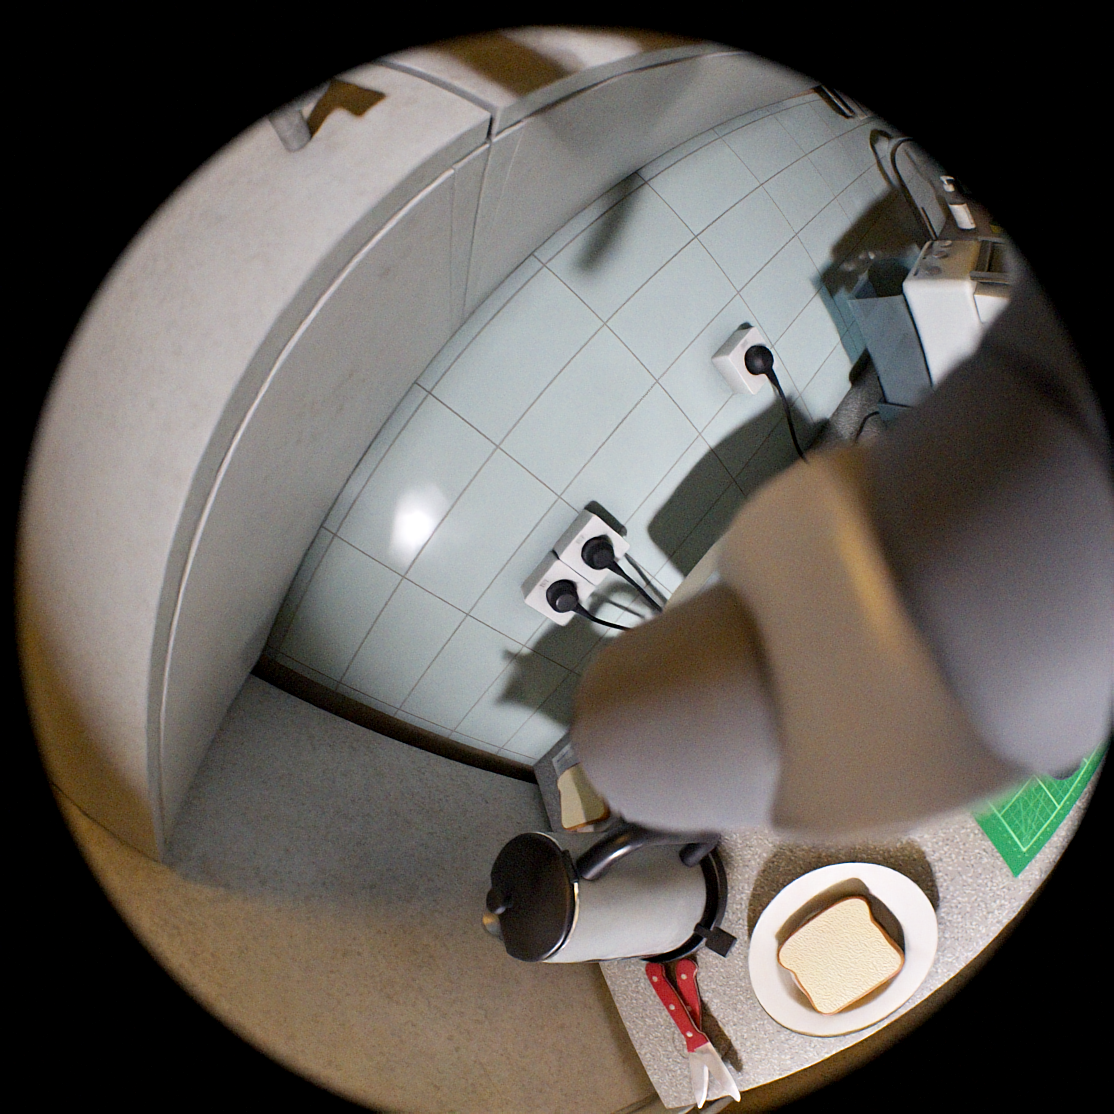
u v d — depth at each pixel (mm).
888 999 110
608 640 577
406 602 447
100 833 92
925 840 195
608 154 164
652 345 402
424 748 569
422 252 116
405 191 68
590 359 390
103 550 67
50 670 60
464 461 399
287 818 282
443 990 225
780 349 451
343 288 88
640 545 521
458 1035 183
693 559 562
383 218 73
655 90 83
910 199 289
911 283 206
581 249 327
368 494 379
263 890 199
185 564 100
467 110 52
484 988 250
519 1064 174
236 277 57
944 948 111
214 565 126
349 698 486
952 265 160
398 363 231
